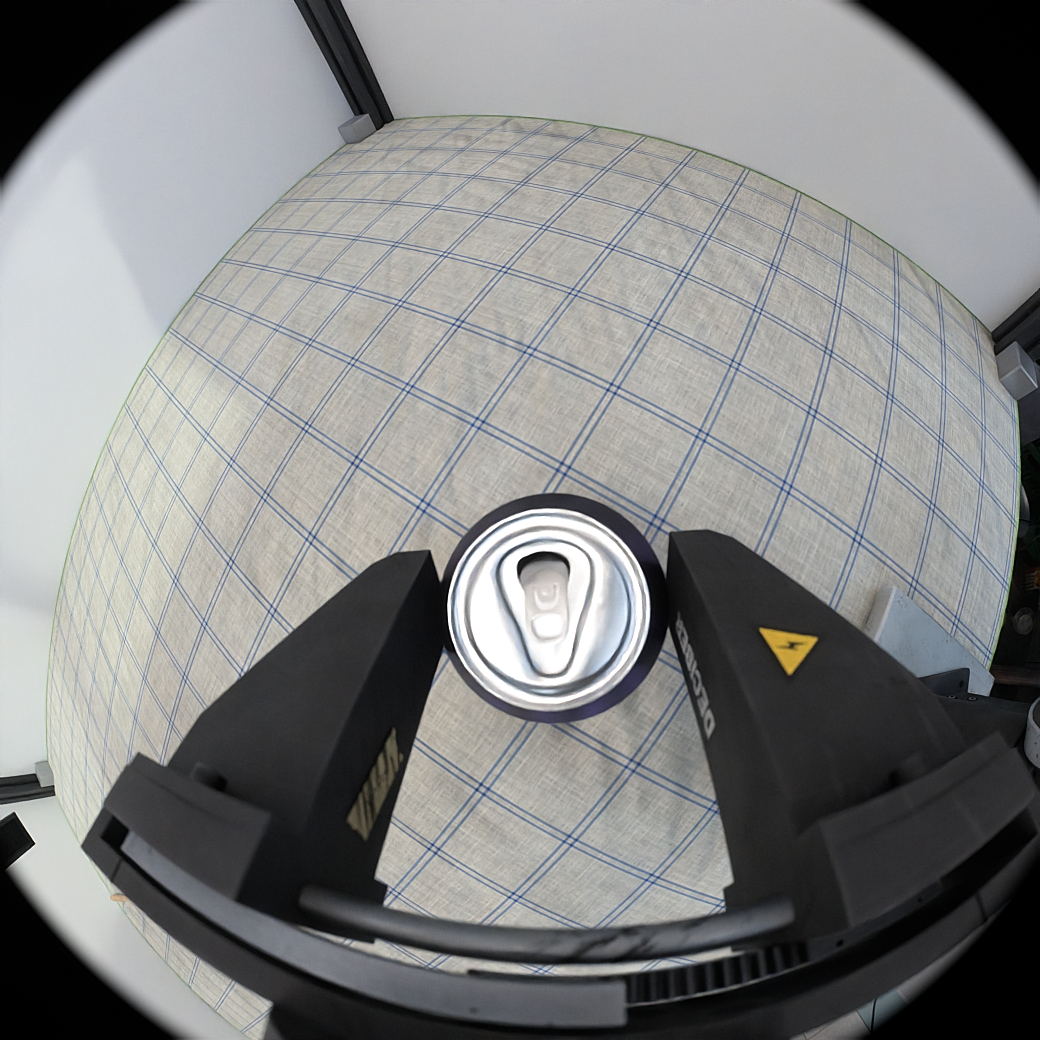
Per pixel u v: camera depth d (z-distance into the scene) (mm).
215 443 267
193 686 226
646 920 148
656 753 174
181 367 308
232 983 149
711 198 242
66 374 230
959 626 146
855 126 127
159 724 226
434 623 94
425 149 322
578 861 165
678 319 221
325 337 266
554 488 211
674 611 87
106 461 315
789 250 220
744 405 203
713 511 195
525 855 171
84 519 307
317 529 231
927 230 157
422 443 230
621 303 229
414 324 252
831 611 56
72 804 237
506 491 215
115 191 160
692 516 196
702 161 255
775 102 158
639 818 167
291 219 333
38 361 184
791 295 212
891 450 180
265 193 337
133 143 135
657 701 180
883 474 179
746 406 203
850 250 212
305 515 235
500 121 317
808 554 180
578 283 238
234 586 235
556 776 179
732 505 193
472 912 164
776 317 211
